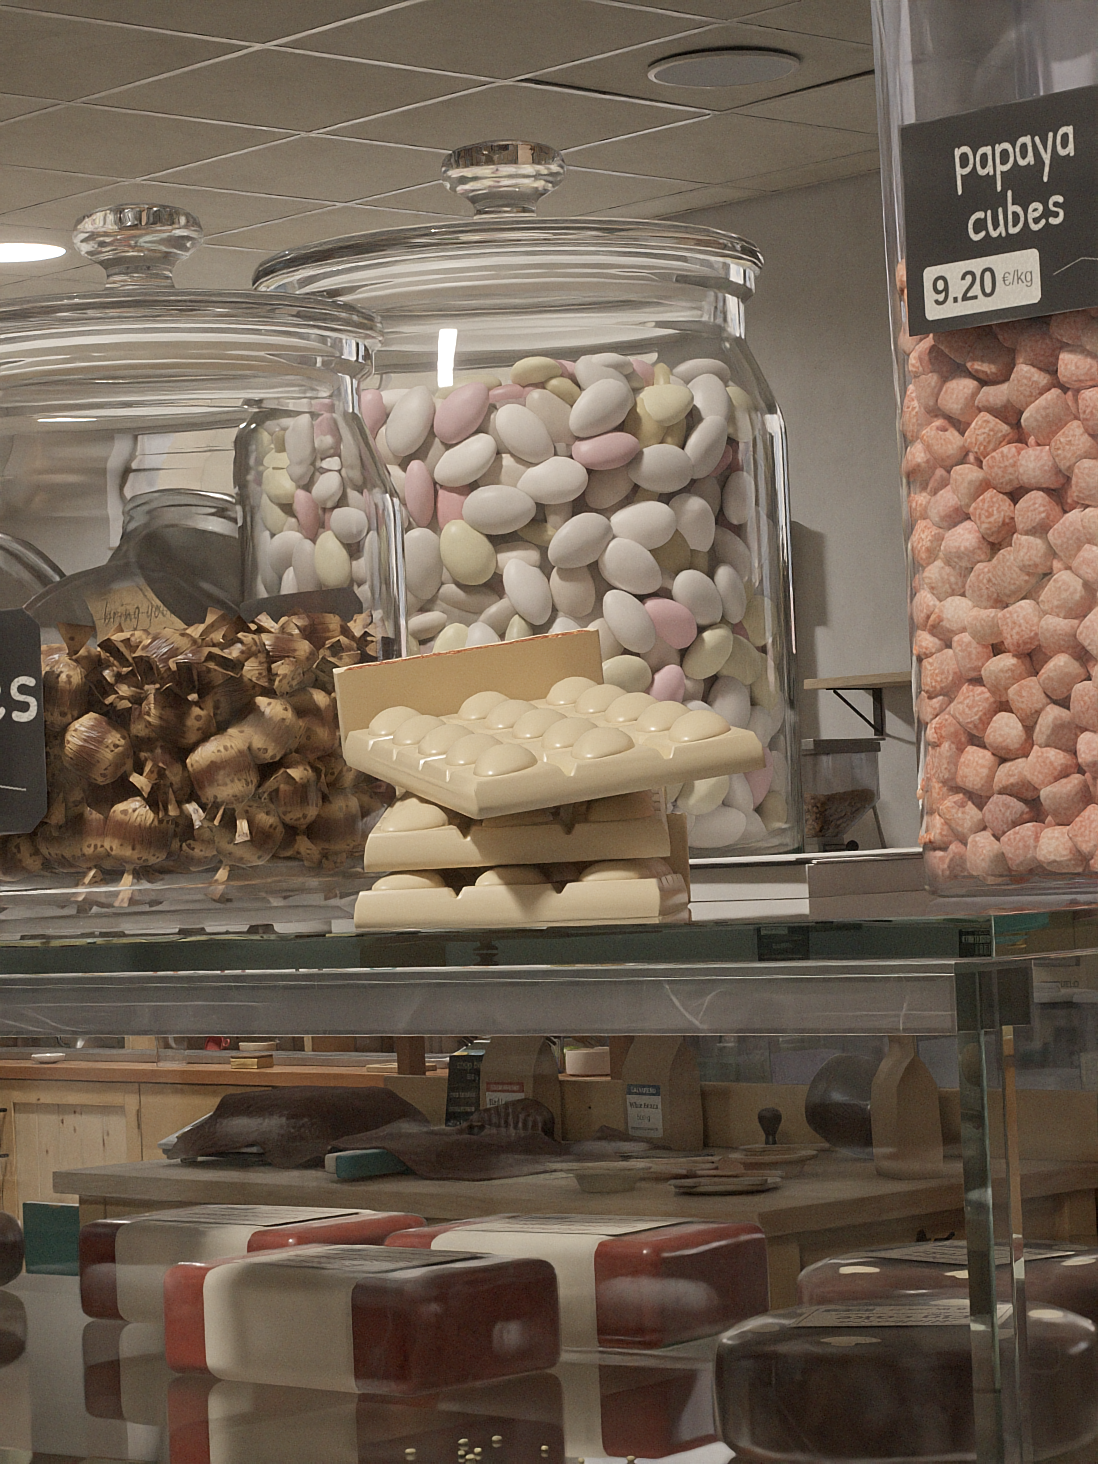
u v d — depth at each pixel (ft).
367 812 3.503
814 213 27.966
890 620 27.454
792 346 28.145
